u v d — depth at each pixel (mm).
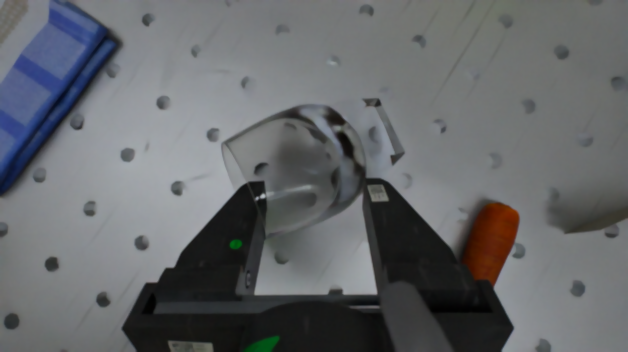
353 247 256
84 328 256
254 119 265
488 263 228
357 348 103
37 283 259
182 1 274
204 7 274
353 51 268
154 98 269
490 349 128
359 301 135
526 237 253
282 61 269
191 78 269
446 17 268
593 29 264
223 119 266
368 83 265
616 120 258
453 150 260
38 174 271
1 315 258
